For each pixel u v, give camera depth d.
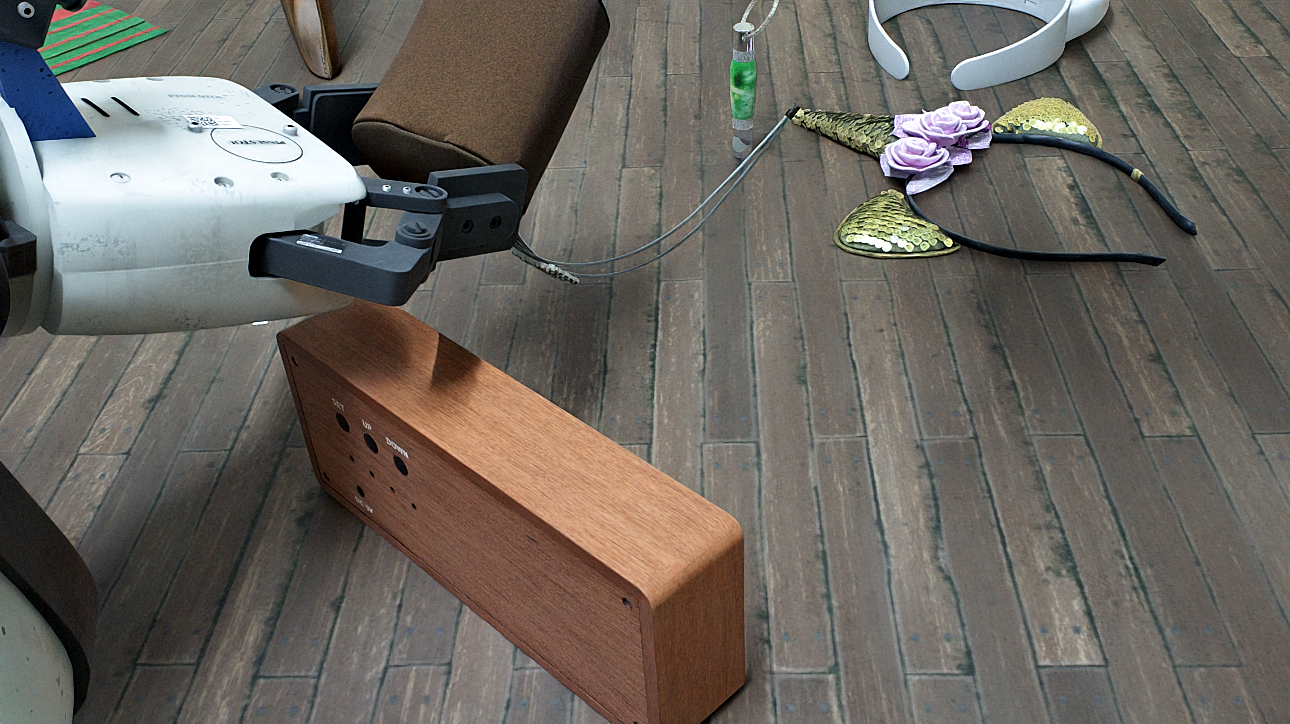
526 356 0.572
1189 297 0.583
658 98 0.775
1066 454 0.503
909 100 0.756
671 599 0.359
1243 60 0.777
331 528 0.490
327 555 0.479
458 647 0.440
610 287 0.613
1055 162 0.689
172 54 0.867
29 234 0.332
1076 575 0.453
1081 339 0.562
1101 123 0.722
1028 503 0.482
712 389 0.547
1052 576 0.453
